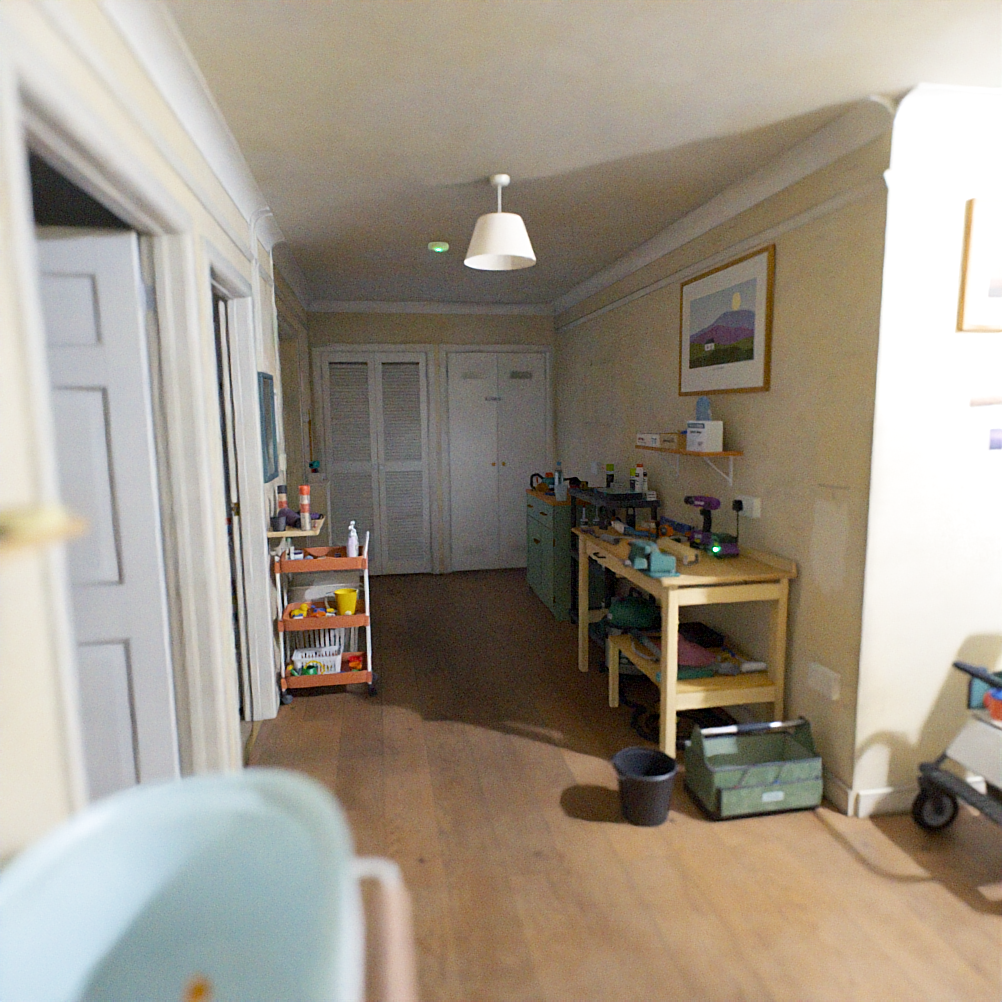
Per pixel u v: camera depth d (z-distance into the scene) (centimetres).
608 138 245.3
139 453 209.0
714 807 247.3
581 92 209.9
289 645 371.0
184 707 225.6
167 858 103.8
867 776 248.8
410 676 387.3
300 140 244.0
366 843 237.2
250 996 95.8
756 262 294.9
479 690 366.5
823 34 179.7
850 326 241.2
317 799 104.9
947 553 242.5
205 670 225.2
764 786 245.8
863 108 222.2
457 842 237.1
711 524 320.2
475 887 214.5
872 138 227.0
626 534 357.1
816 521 263.7
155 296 208.1
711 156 264.0
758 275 293.8
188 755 227.8
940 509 239.7
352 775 281.8
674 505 389.5
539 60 190.7
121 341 204.0
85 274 200.0
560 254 423.5
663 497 404.1
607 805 258.2
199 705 225.3
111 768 219.5
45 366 200.6
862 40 182.9
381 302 590.3
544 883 216.0
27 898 87.5
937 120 219.6
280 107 217.9
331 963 75.9
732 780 247.1
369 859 228.6
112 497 209.8
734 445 321.9
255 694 331.3
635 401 442.1
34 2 118.7
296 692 366.9
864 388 235.4
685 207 329.3
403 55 187.2
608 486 467.5
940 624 245.9
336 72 196.1
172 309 209.4
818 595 264.1
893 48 187.2
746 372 306.4
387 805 259.9
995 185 227.1
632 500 402.6
